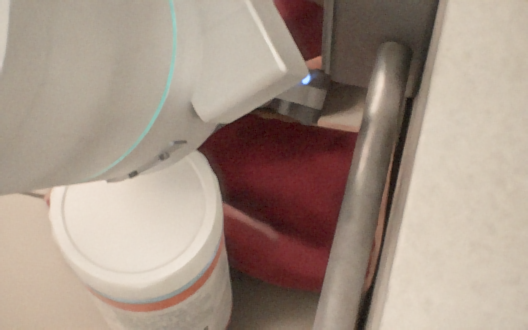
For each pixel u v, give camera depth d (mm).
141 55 318
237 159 674
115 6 298
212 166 668
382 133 510
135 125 335
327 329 473
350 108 692
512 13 348
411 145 436
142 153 364
